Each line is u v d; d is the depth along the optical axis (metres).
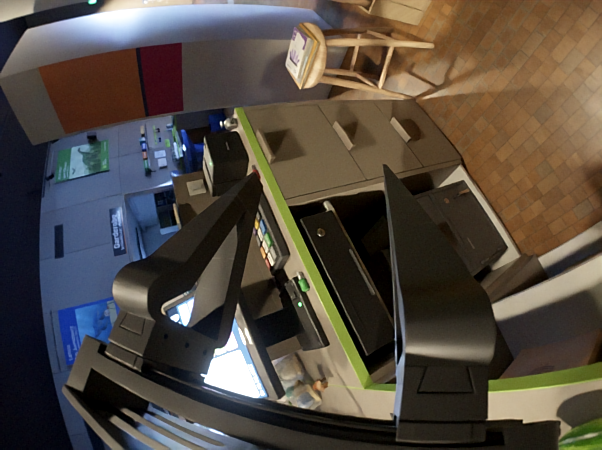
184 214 1.036
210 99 1.631
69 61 0.974
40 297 3.932
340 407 0.727
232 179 0.959
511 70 0.879
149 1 5.517
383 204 1.169
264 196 0.840
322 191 0.851
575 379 0.171
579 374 0.173
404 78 1.393
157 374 0.069
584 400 0.155
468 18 0.957
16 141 3.990
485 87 1.008
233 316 0.115
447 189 1.114
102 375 0.073
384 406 0.499
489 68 0.961
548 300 0.543
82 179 5.565
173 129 6.673
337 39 1.015
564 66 0.686
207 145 0.888
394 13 1.090
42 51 0.955
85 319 4.093
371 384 0.576
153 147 6.631
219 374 0.660
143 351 0.069
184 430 0.082
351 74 1.407
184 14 1.412
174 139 6.637
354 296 0.694
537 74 0.789
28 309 3.383
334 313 0.656
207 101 1.633
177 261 0.089
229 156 0.885
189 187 1.098
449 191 1.111
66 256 4.578
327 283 0.715
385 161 1.010
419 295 0.057
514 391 0.232
